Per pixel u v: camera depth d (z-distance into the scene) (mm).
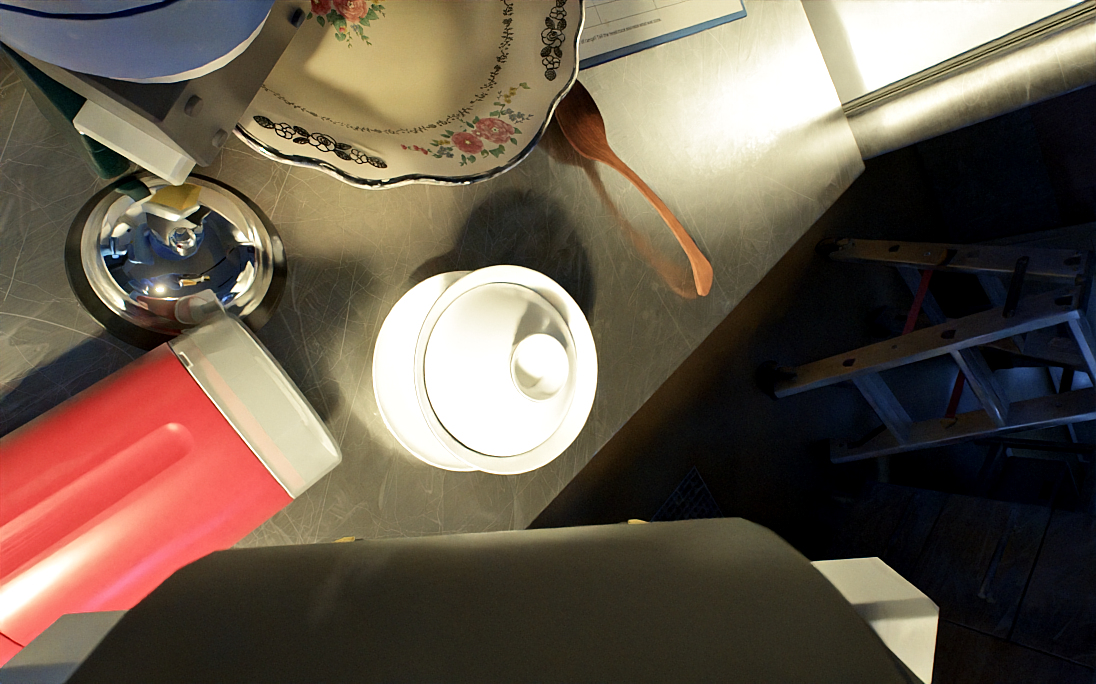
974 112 505
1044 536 1435
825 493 2004
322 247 281
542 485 342
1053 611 1277
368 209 294
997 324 1403
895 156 2442
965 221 2555
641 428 1565
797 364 1973
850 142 558
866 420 2195
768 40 493
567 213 364
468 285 255
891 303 2351
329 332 280
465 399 242
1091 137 2096
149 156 185
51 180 226
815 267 2066
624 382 382
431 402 245
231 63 157
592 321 370
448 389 241
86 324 229
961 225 2577
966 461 2646
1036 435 3137
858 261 1945
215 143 176
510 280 269
